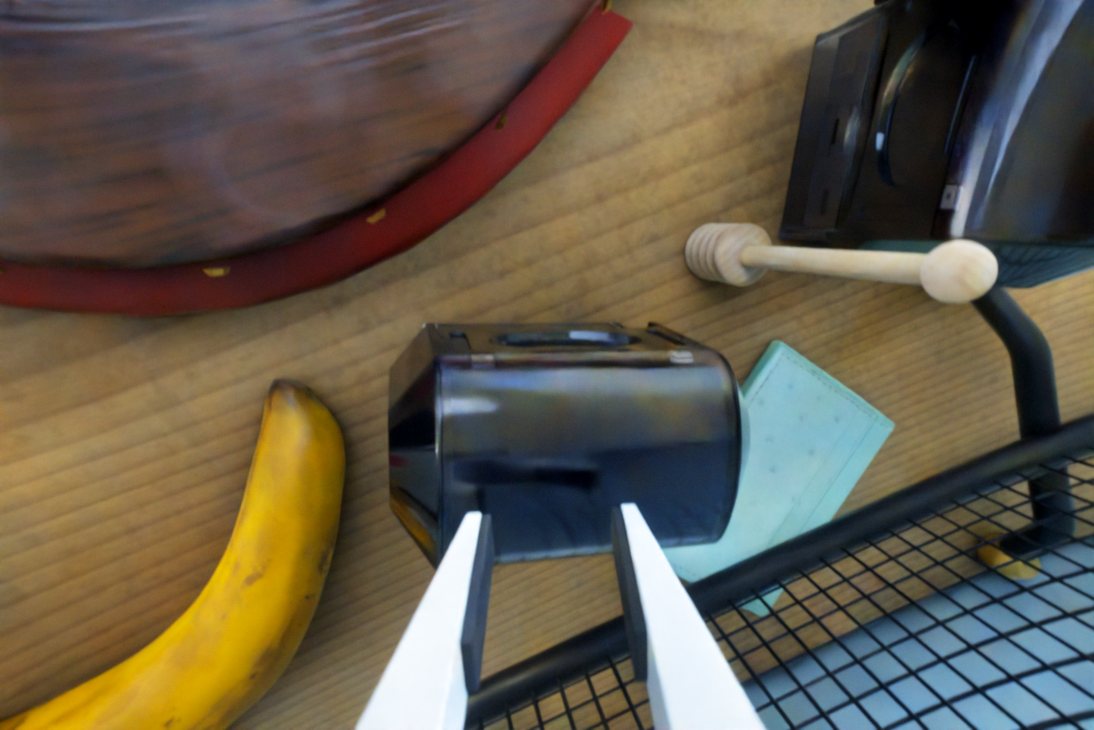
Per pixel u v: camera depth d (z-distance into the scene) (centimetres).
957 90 15.2
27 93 13.1
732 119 21.4
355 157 14.6
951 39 15.8
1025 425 23.7
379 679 22.9
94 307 15.7
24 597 19.5
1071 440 23.0
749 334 23.4
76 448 18.8
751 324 23.4
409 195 16.4
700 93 20.9
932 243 15.7
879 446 25.8
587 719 25.6
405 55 14.4
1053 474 23.9
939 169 15.5
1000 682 16.1
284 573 18.0
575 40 16.5
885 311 24.7
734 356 23.5
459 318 20.6
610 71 20.0
